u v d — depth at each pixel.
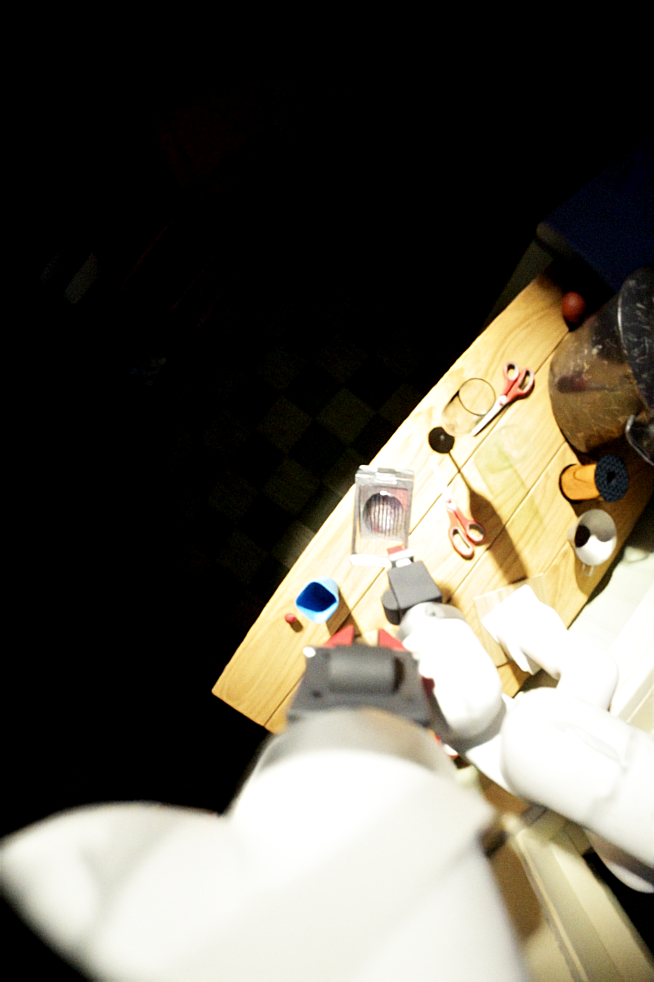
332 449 1.356
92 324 1.066
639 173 0.445
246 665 0.553
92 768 1.072
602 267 0.546
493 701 0.200
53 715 1.192
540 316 0.544
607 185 0.514
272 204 1.119
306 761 0.066
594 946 0.223
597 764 0.134
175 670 1.370
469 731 0.205
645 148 0.506
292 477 1.347
